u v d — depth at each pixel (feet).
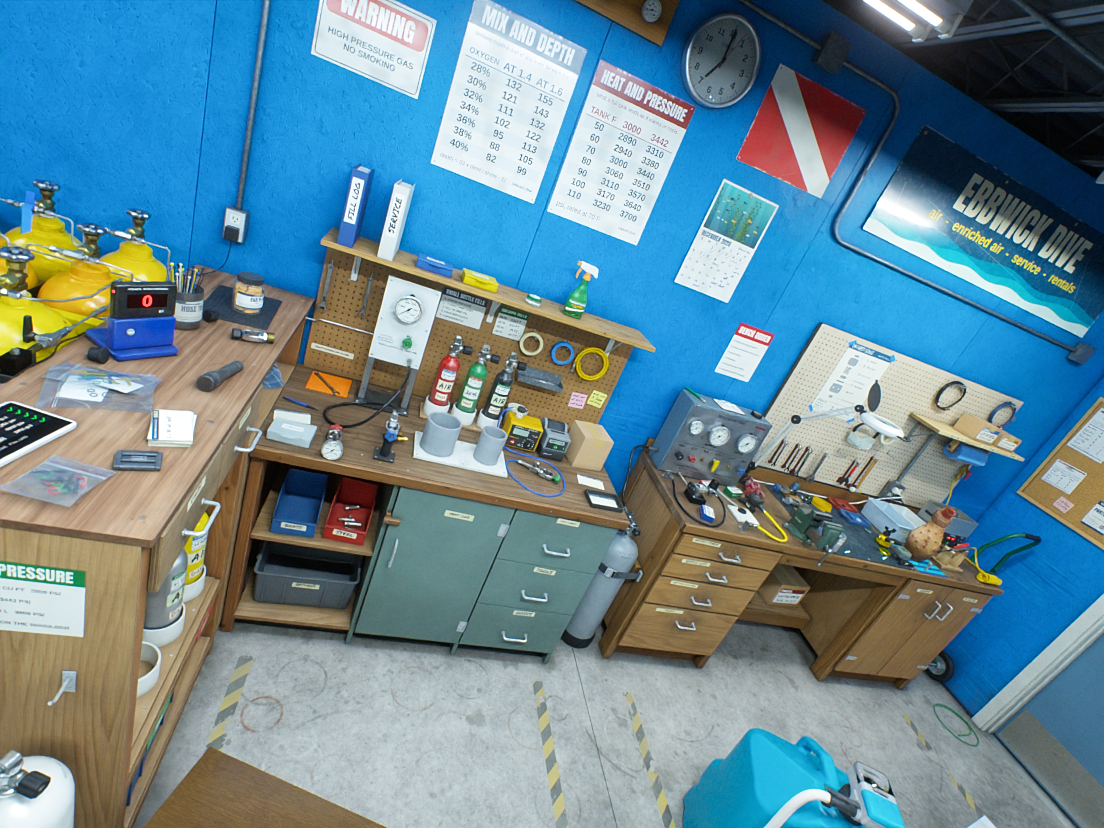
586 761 7.231
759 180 7.554
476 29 6.147
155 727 4.709
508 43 6.264
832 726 9.514
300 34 5.892
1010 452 10.219
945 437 10.489
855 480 10.600
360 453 6.277
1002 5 7.448
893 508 10.615
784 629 11.493
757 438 8.969
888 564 9.046
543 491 7.037
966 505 11.711
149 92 5.893
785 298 8.512
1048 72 8.521
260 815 4.241
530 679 8.028
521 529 6.935
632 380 8.713
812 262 8.301
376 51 6.076
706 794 6.707
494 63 6.332
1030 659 10.561
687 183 7.395
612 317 8.131
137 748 4.465
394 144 6.546
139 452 3.618
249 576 7.774
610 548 8.205
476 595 7.342
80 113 5.872
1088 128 9.647
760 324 8.651
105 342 4.510
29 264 5.338
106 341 4.528
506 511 6.753
